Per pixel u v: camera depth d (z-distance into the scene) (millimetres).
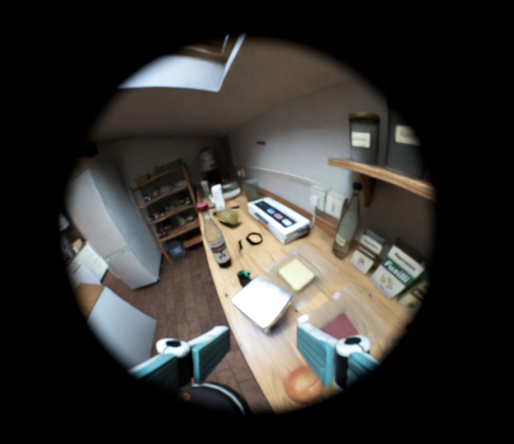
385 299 193
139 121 523
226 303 346
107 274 1506
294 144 521
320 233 540
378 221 276
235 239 614
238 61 170
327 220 530
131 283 1133
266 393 107
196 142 1386
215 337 58
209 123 854
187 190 1661
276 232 561
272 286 249
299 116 394
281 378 134
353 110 189
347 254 400
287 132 516
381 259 275
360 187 258
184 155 1404
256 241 578
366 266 293
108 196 743
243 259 500
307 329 63
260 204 737
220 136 1365
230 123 851
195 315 1023
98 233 699
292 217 575
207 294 1253
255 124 716
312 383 85
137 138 942
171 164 1220
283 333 240
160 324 876
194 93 354
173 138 1209
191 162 1499
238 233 650
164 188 1482
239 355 663
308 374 105
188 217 1740
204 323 947
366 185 220
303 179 564
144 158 1136
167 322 913
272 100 410
